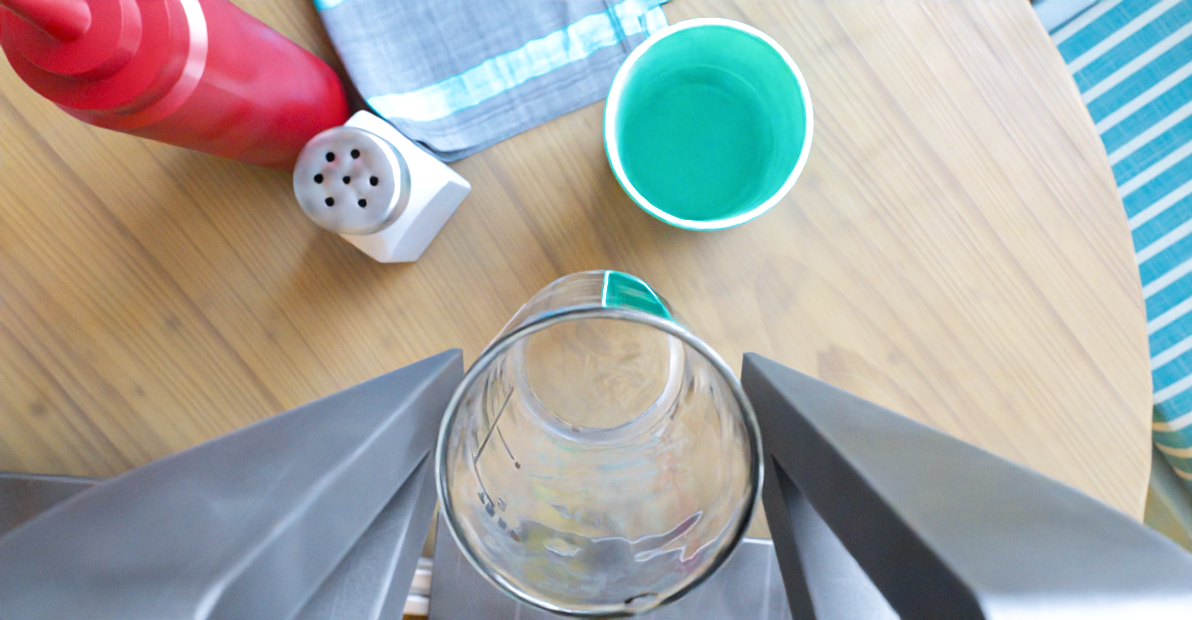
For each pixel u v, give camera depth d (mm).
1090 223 455
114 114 303
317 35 459
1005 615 72
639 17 454
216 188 463
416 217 399
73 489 445
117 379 469
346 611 112
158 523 82
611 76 454
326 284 464
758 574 440
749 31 357
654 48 366
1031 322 458
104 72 289
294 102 385
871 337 460
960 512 87
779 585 440
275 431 105
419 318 464
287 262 464
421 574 449
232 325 466
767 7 454
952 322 459
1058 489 92
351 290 464
